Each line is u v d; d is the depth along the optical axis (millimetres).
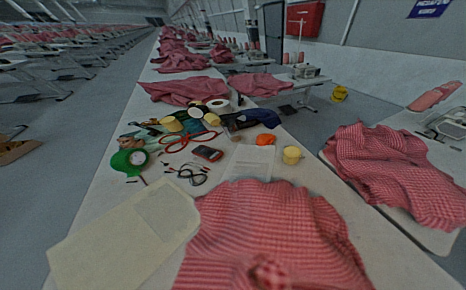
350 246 397
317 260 299
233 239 332
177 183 551
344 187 555
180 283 338
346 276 305
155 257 375
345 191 541
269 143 727
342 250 369
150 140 745
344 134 729
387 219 491
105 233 415
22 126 1730
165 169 602
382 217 469
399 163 519
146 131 806
